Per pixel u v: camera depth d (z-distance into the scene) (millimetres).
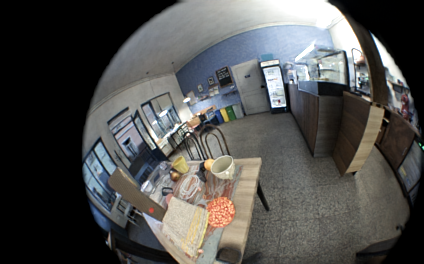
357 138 549
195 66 2463
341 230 456
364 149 536
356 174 787
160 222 275
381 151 676
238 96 3353
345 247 293
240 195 352
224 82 2983
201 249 186
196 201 365
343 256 230
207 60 2311
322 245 444
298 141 1667
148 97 1759
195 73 2703
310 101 980
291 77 2473
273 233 713
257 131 2378
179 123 3473
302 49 1588
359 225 362
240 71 2607
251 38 1627
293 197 951
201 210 286
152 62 865
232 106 3329
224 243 214
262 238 697
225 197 353
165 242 191
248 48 1948
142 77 1069
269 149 1712
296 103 1824
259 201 1034
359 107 422
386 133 474
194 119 3251
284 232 690
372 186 531
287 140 1777
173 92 2865
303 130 1665
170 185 496
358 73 823
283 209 883
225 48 1965
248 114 3780
